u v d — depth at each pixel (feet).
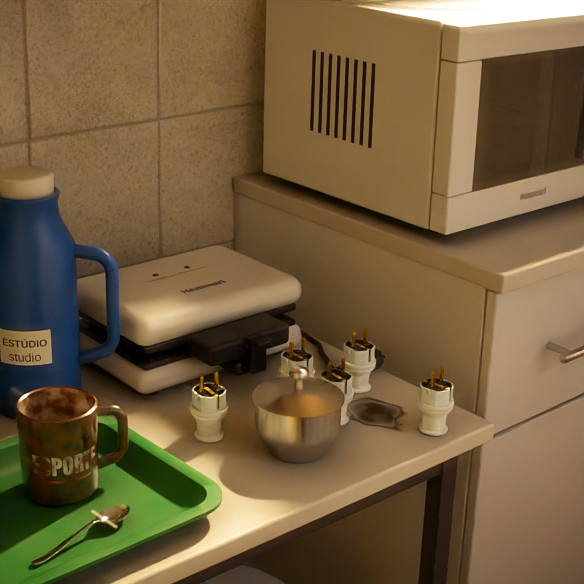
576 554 5.596
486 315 4.614
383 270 5.001
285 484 3.963
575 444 5.279
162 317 4.432
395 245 4.893
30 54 4.756
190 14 5.220
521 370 4.813
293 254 5.439
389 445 4.236
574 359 5.061
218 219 5.675
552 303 4.822
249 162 5.701
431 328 4.855
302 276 5.423
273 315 4.817
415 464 4.158
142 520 3.709
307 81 5.182
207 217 5.627
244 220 5.668
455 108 4.568
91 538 3.603
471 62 4.553
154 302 4.539
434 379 4.246
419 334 4.917
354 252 5.116
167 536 3.647
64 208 5.081
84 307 4.643
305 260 5.382
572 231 5.006
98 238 5.245
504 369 4.729
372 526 5.427
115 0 4.946
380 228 4.964
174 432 4.282
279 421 3.996
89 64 4.954
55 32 4.802
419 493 5.130
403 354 5.018
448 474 4.469
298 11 5.127
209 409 4.158
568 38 4.914
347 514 4.157
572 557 5.579
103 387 4.607
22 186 4.067
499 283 4.501
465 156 4.689
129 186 5.274
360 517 5.481
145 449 3.997
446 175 4.674
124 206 5.288
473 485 4.873
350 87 4.983
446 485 4.482
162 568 3.489
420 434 4.320
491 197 4.875
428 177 4.753
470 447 4.353
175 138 5.367
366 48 4.859
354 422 4.395
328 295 5.311
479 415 4.760
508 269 4.540
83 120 5.016
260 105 5.644
